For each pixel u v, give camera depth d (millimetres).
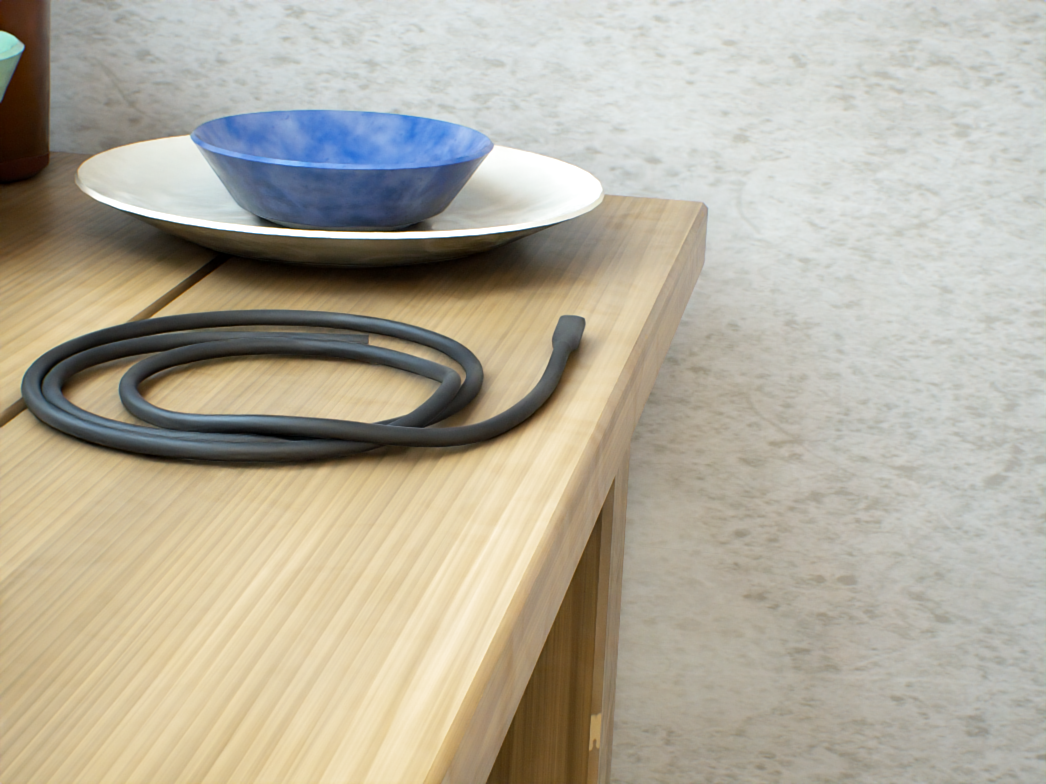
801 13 979
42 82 942
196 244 830
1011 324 1002
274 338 701
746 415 1035
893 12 973
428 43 1012
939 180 989
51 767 425
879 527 1039
